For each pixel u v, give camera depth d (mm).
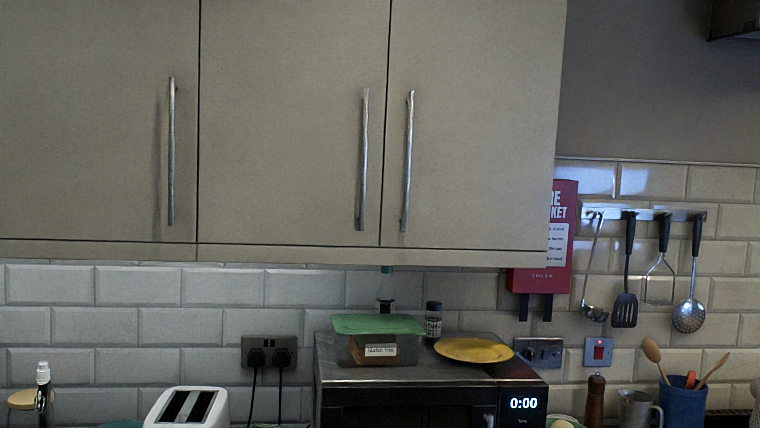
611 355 1879
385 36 1375
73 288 1655
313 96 1370
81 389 1692
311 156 1384
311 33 1353
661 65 1805
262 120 1361
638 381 1909
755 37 1777
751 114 1860
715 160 1862
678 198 1855
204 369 1727
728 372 1944
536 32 1418
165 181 1350
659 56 1801
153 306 1692
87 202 1334
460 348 1608
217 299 1709
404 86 1393
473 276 1798
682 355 1916
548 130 1449
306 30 1351
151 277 1678
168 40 1317
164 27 1312
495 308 1822
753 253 1907
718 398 1950
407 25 1378
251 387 1754
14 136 1299
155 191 1350
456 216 1444
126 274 1669
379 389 1355
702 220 1839
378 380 1386
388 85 1388
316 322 1753
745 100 1852
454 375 1434
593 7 1758
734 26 1698
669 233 1826
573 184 1751
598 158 1804
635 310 1837
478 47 1405
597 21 1764
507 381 1418
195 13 1317
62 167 1319
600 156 1813
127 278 1670
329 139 1385
